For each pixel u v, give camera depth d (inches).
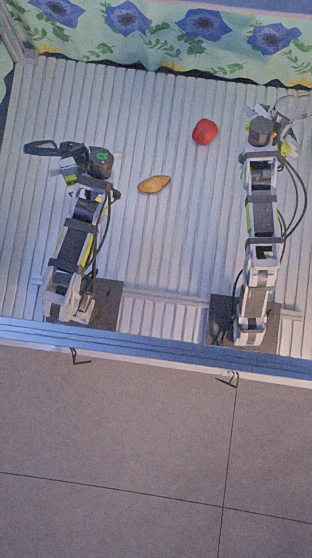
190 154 70.99
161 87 72.34
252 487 98.15
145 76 73.06
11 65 72.07
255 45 65.04
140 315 67.88
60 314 50.59
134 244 69.21
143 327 67.65
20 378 100.88
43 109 71.85
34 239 69.29
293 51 65.56
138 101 72.05
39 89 72.25
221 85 72.38
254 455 98.94
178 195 70.18
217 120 71.68
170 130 71.47
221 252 69.08
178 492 98.00
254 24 61.15
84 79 72.98
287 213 69.84
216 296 66.80
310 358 67.60
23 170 70.63
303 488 98.17
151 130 71.47
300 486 98.21
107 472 98.47
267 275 52.55
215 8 41.76
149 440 99.27
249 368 38.03
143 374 100.99
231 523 97.29
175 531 97.08
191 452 98.98
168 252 69.07
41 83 72.52
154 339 38.31
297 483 98.28
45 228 69.50
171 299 66.99
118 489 98.09
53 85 72.84
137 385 100.70
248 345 63.00
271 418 99.89
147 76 72.56
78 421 99.75
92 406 100.14
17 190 70.23
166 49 68.84
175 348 38.28
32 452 98.97
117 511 97.53
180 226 69.57
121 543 96.79
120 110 72.36
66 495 97.92
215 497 97.89
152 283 68.47
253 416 99.93
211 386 100.69
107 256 69.28
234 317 62.30
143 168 71.20
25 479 98.31
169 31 64.87
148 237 69.35
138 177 70.53
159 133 71.42
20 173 70.57
